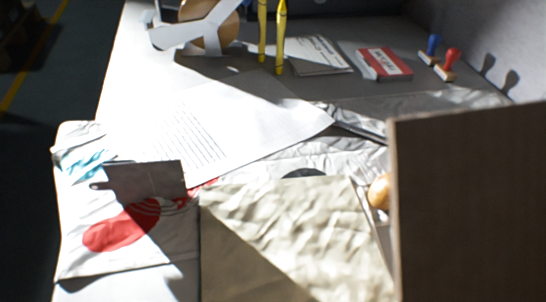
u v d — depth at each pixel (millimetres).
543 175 142
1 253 1208
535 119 136
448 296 140
